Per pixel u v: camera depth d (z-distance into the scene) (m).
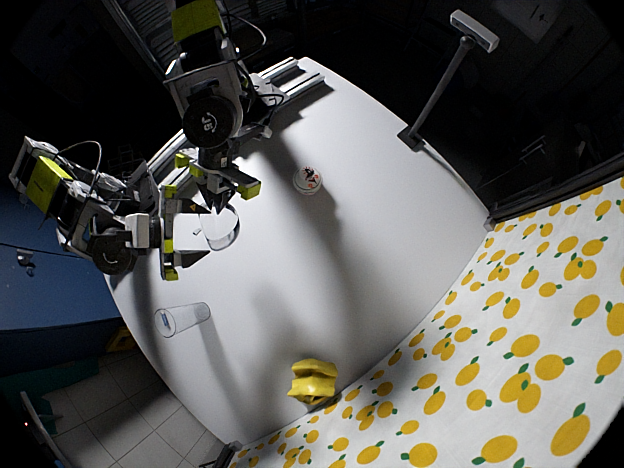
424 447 0.140
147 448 0.349
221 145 0.200
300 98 0.577
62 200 0.158
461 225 0.489
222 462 0.282
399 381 0.310
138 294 0.468
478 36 0.171
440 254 0.476
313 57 1.575
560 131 0.418
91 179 0.285
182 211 0.301
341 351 0.438
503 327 0.213
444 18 1.164
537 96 0.999
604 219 0.105
